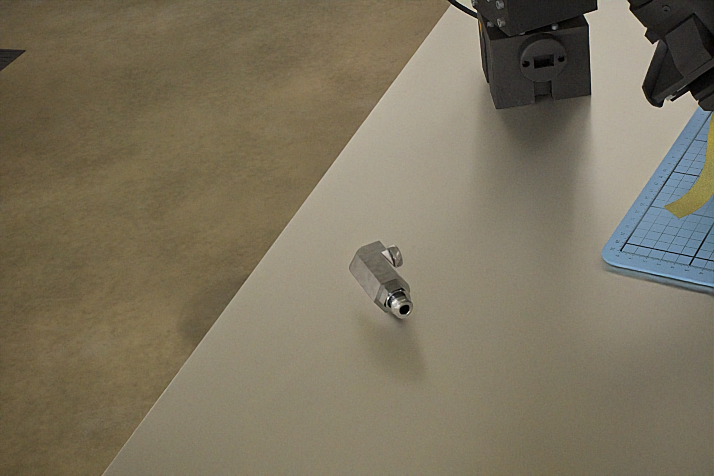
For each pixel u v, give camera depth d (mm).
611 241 883
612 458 715
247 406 798
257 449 764
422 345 823
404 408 775
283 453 758
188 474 754
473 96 1093
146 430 792
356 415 776
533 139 1019
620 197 932
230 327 869
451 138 1039
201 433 783
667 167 951
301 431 771
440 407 771
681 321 806
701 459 705
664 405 745
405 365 809
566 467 715
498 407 764
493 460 728
